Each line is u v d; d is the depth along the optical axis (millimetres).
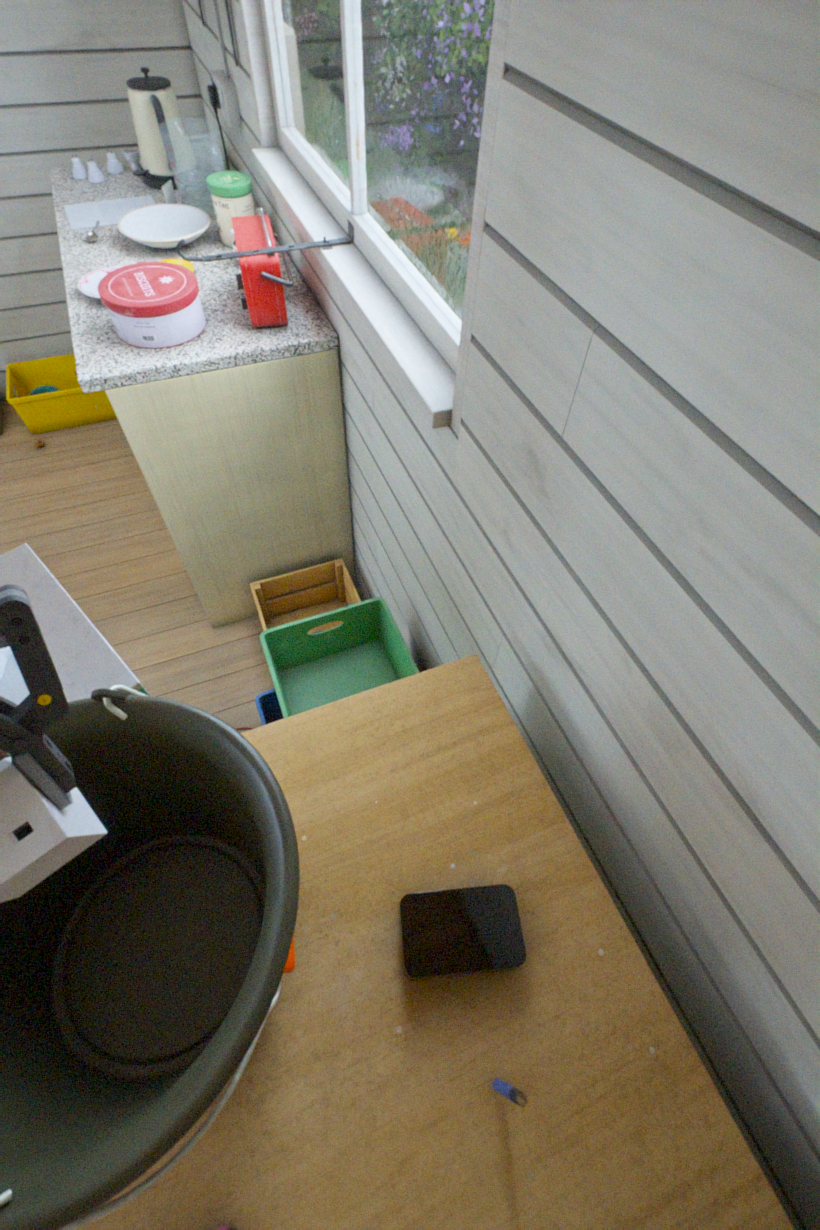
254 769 446
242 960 569
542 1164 495
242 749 454
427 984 567
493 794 679
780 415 363
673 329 421
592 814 783
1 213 2093
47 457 2349
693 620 489
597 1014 557
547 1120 511
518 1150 499
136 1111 388
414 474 1068
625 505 528
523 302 585
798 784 436
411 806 668
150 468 1348
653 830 649
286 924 384
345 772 689
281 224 1481
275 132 1410
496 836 651
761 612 421
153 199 1666
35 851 254
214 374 1233
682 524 468
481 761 703
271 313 1243
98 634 881
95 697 464
